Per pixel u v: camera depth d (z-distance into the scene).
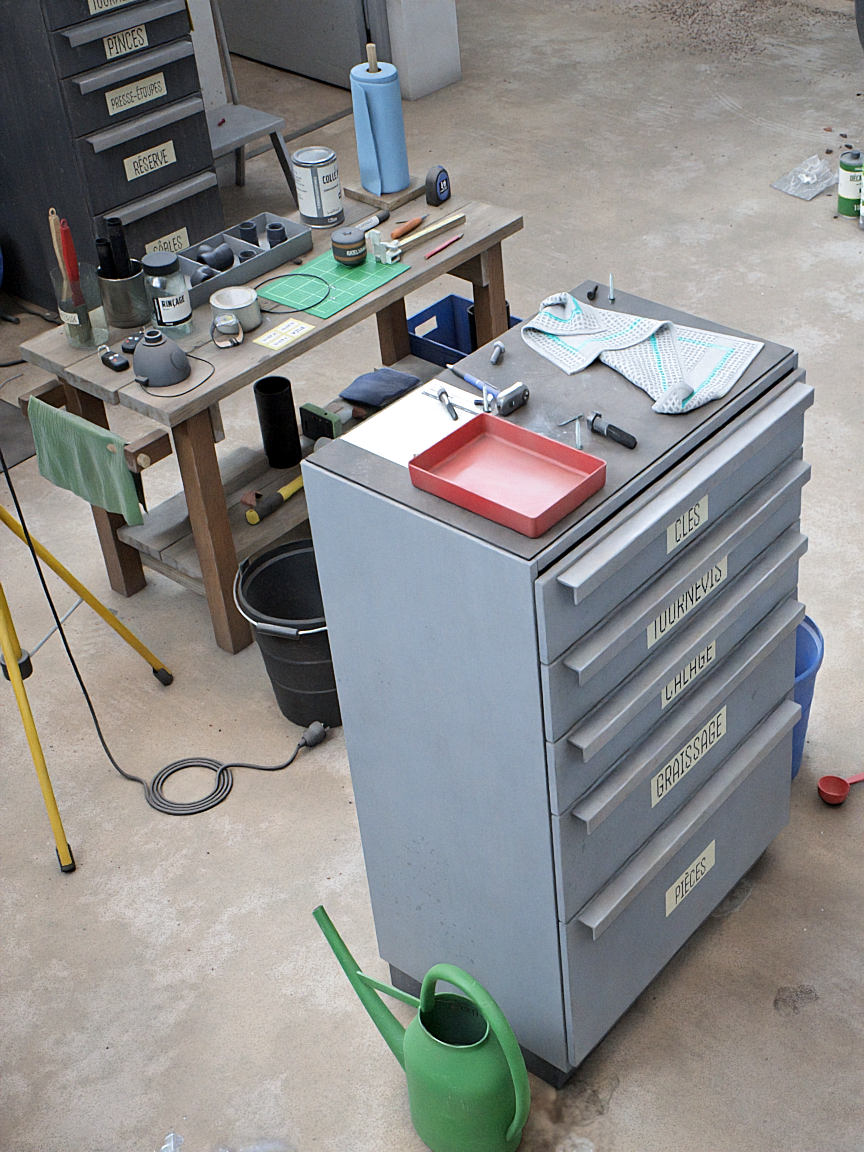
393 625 2.311
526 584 2.094
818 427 4.298
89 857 3.075
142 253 4.592
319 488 2.264
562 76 6.304
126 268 3.377
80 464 3.307
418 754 2.427
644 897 2.604
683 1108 2.634
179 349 3.266
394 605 2.287
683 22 6.784
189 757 3.293
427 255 3.696
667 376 2.426
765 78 6.287
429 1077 2.473
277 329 3.432
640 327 2.524
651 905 2.634
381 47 5.996
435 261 3.691
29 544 3.013
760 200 5.419
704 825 2.710
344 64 6.100
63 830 3.030
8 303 4.814
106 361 3.293
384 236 3.789
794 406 2.447
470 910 2.546
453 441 2.256
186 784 3.231
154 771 3.261
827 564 3.817
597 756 2.335
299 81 6.240
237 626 3.529
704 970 2.860
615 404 2.378
